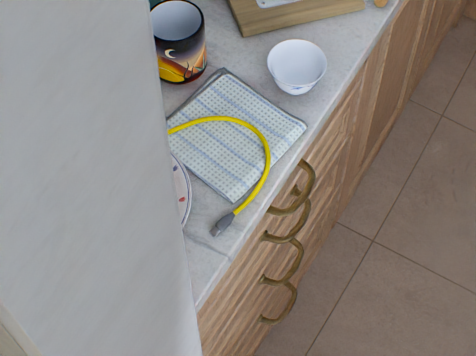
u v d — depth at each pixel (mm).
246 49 1167
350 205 2049
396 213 2035
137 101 432
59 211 408
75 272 462
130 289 564
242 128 1087
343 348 1849
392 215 2032
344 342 1857
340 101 1280
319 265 1962
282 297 1693
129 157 457
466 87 2245
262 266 1334
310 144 1226
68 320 486
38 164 366
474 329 1864
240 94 1115
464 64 2290
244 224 1018
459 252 1974
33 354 498
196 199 1037
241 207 1020
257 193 1036
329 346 1853
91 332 532
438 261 1962
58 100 356
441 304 1901
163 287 634
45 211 394
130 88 417
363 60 1180
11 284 395
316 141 1255
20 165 351
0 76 305
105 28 363
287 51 1115
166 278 630
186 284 690
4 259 377
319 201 1542
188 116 1097
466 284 1927
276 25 1176
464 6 2327
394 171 2100
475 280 1932
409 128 2171
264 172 1044
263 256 1316
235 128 1087
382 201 2054
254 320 1522
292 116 1091
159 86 469
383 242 1992
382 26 1194
